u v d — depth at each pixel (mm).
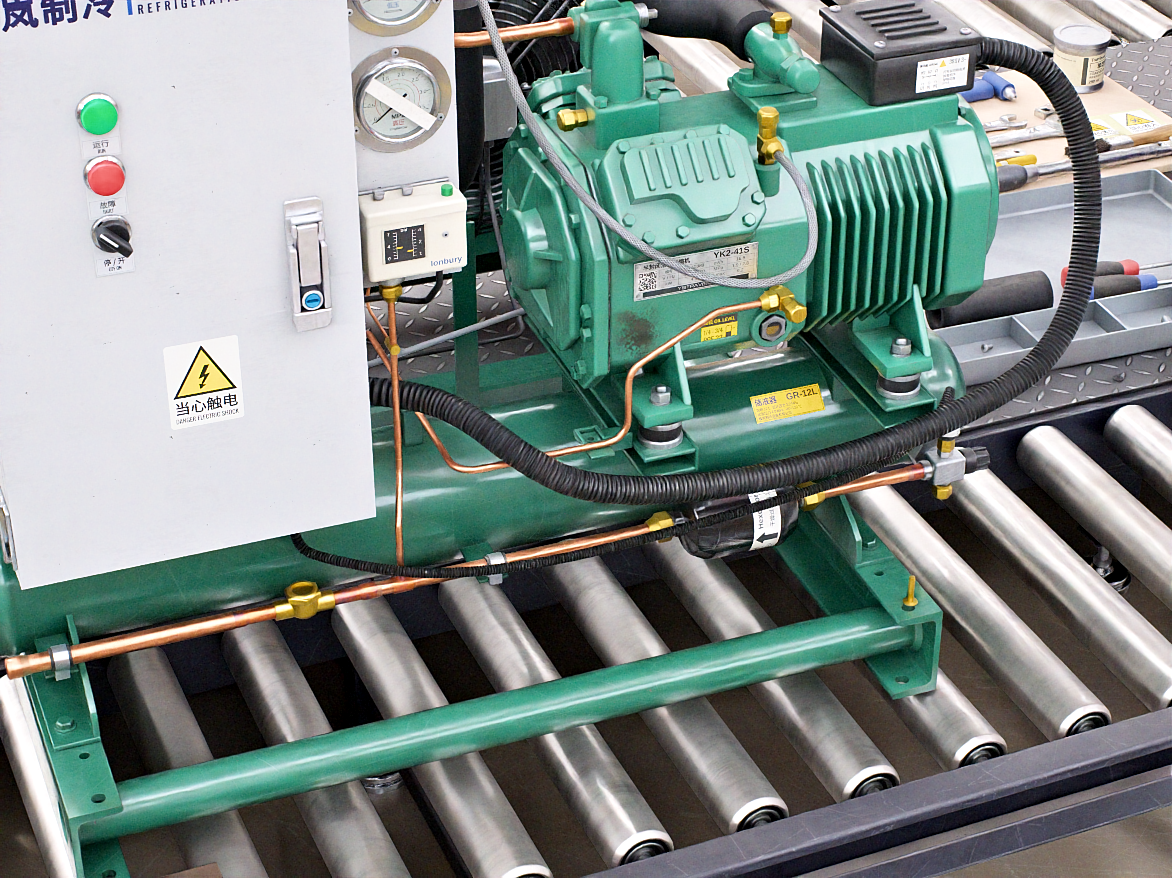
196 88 1830
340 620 2404
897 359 2196
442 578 2147
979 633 2382
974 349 2822
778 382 2302
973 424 2690
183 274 1904
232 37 1821
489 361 2806
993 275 2975
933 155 2163
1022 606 2858
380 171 1988
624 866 2093
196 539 2030
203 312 1927
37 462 1940
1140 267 2964
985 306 2833
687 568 2464
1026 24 3764
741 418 2279
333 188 1914
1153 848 2502
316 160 1896
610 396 2216
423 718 2140
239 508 2030
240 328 1946
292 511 2051
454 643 2797
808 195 2046
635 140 2057
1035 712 2300
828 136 2147
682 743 2238
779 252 2123
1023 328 2812
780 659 2234
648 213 2043
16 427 1918
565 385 2300
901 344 2198
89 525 1986
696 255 2091
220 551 2128
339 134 1892
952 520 3011
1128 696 2714
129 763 2616
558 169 1992
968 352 2816
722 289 2120
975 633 2387
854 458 2172
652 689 2196
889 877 2180
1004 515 2541
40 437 1930
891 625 2269
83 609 2101
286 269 1934
